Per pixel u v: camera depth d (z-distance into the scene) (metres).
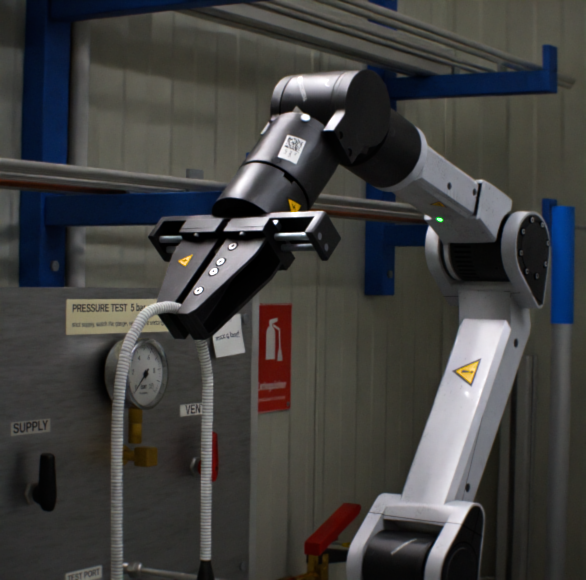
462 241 1.269
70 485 1.267
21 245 1.500
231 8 1.635
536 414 2.290
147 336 1.360
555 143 2.272
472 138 2.343
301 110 1.087
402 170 1.147
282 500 1.958
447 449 1.234
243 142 1.860
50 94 1.494
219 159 1.815
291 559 1.981
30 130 1.494
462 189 1.217
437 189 1.188
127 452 1.315
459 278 1.299
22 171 1.166
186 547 1.418
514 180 2.307
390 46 1.839
